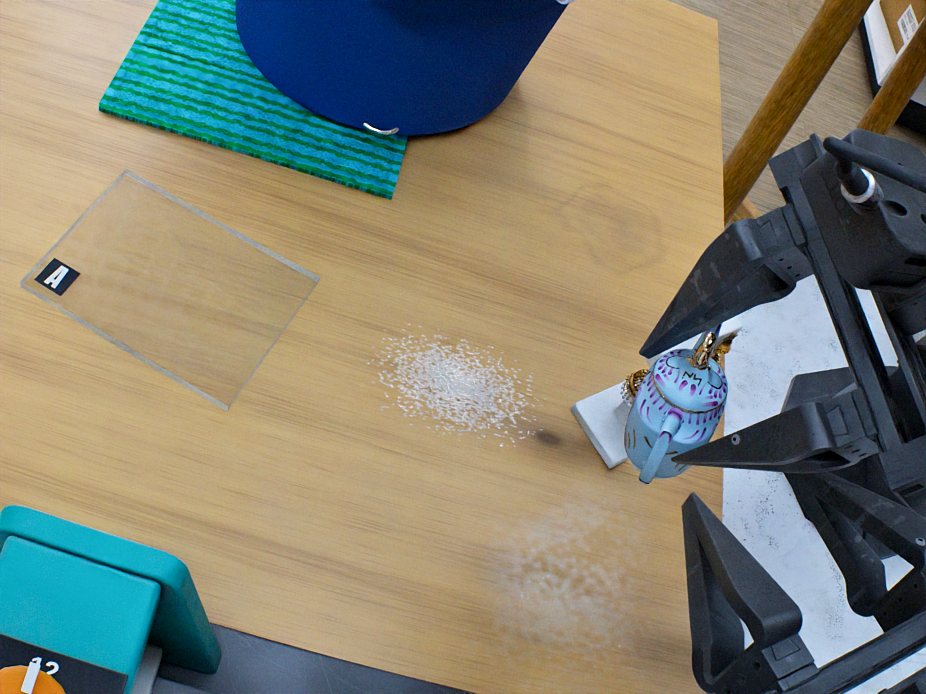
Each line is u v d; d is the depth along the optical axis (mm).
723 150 2370
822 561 913
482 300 741
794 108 1385
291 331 681
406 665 577
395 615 592
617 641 621
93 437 600
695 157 899
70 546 427
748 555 385
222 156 748
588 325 756
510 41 730
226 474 612
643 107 917
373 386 676
